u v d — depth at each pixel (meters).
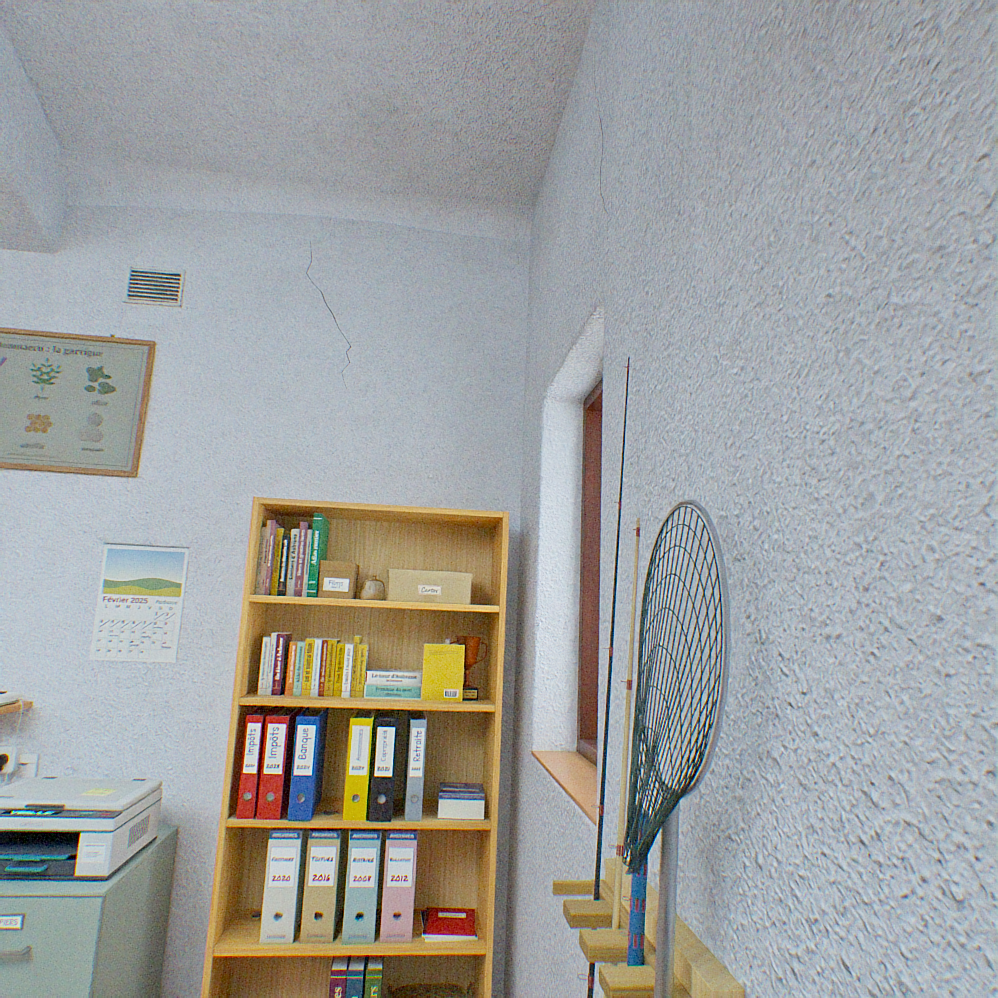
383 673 2.413
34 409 2.639
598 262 1.747
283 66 2.231
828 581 0.700
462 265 2.948
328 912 2.213
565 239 2.202
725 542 0.937
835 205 0.728
